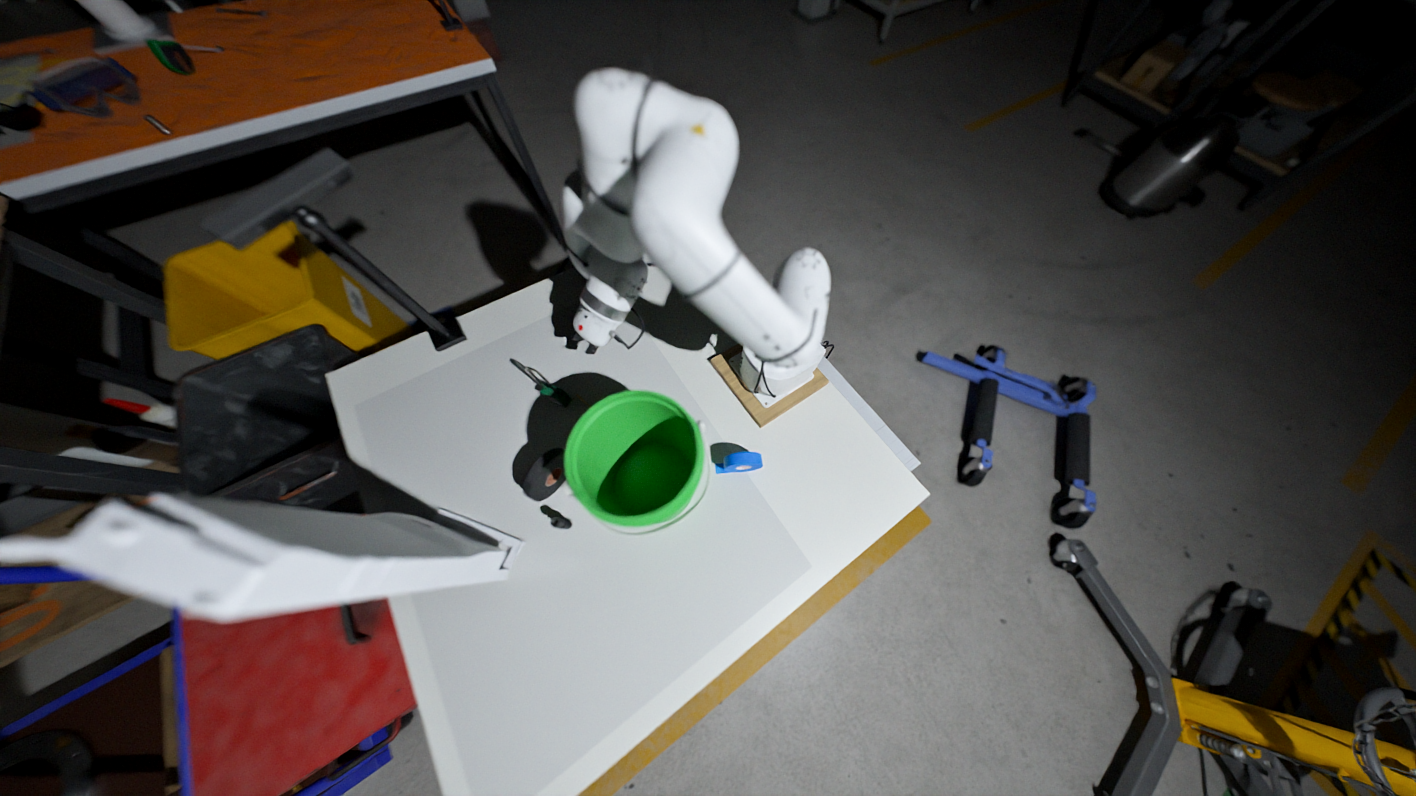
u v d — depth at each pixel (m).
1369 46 2.256
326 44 1.143
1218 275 1.986
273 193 0.421
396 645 0.655
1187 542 1.384
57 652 1.114
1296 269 2.030
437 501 0.585
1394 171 2.466
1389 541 1.416
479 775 0.452
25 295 1.638
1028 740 1.117
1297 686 1.203
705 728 1.099
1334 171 2.438
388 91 1.076
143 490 0.782
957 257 1.966
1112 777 1.088
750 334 0.376
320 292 1.036
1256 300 1.920
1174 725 1.066
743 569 0.561
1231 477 1.501
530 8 2.951
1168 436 1.568
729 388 0.691
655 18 2.963
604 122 0.314
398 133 2.220
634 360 0.708
